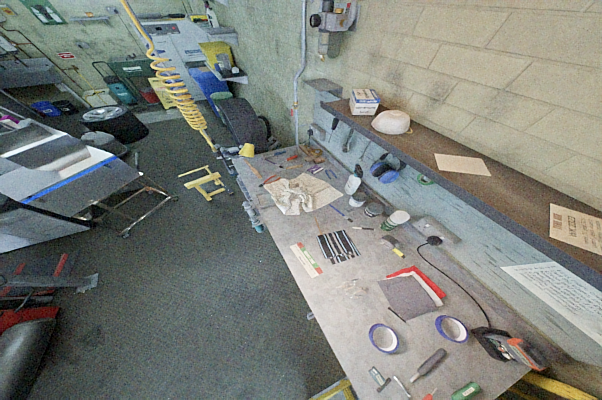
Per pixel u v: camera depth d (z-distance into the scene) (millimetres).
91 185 1379
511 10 375
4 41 2803
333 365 1212
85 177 1327
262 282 1555
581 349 529
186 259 1691
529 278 560
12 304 1204
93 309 1434
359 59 742
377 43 648
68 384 1164
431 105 589
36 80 3059
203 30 1951
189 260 1685
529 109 416
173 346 1283
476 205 414
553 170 427
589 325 488
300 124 1532
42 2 2690
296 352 1257
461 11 436
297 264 845
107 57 3409
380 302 741
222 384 1158
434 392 577
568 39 337
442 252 821
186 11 3227
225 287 1531
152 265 1657
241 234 1857
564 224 371
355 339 664
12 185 1195
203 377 1180
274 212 1040
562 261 331
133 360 1236
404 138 586
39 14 2730
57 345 1291
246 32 1617
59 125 3365
